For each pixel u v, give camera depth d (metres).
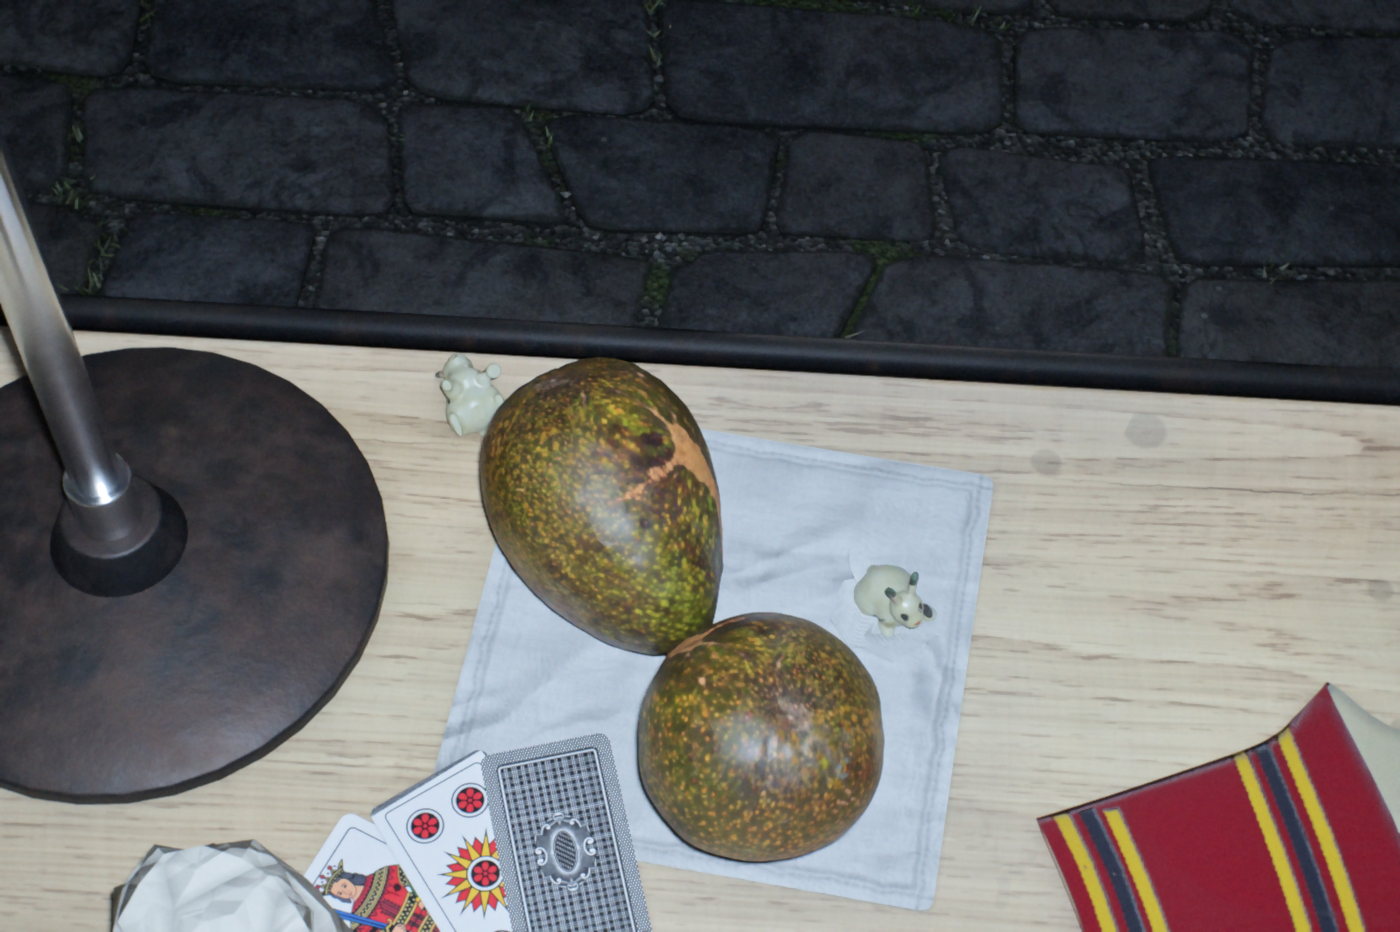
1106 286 1.790
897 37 1.918
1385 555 0.806
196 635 0.764
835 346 1.544
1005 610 0.792
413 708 0.769
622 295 1.779
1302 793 0.754
